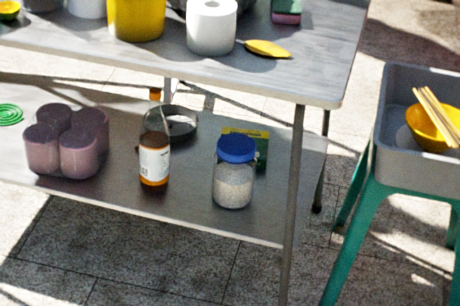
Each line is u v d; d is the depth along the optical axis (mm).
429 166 1696
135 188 1979
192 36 1590
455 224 2216
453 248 2281
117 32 1633
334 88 1527
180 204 1938
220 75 1546
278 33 1695
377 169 1754
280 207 1944
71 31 1666
